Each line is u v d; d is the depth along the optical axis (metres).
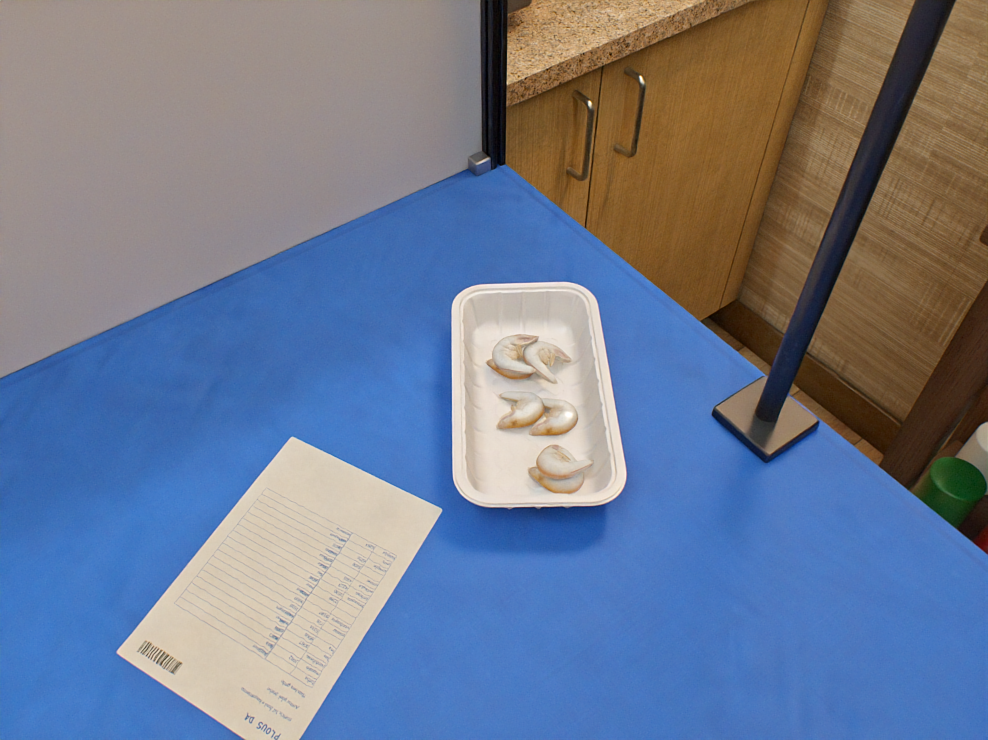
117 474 0.693
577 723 0.541
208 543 0.644
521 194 0.908
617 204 1.351
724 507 0.639
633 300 0.791
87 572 0.634
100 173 0.702
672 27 1.113
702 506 0.641
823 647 0.564
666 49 1.182
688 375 0.727
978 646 0.559
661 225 1.469
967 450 1.327
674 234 1.514
